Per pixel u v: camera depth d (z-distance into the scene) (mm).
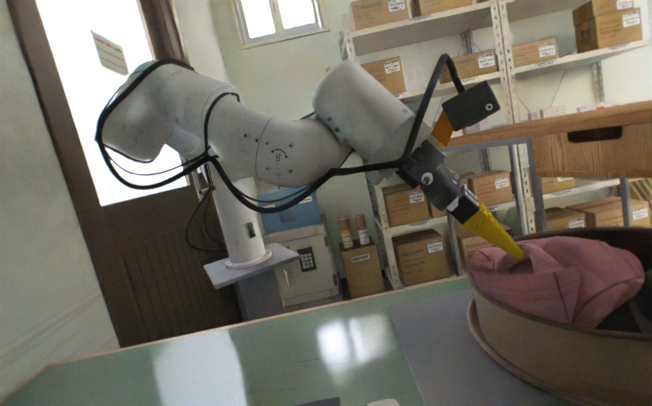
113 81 1120
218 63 2225
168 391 428
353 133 373
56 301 649
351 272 2350
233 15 2355
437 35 2326
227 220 858
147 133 462
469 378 334
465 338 397
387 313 502
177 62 484
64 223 708
